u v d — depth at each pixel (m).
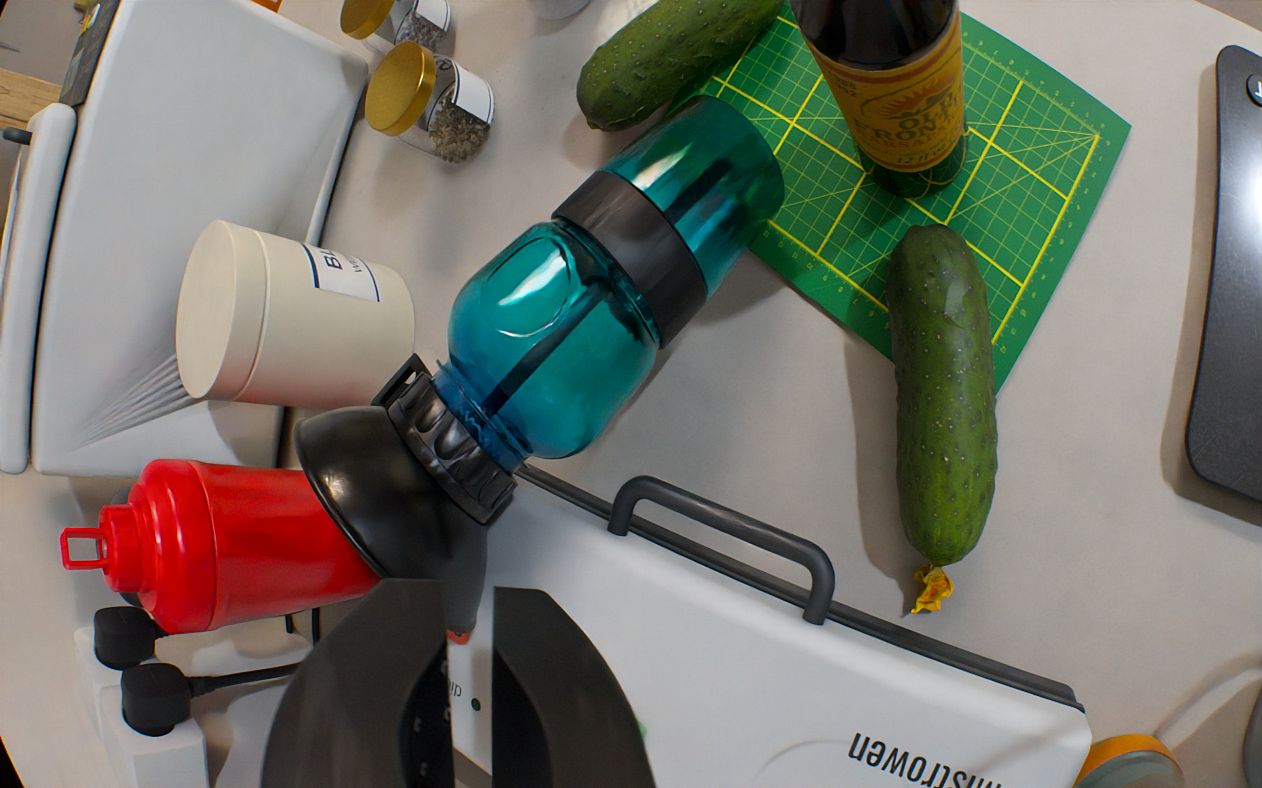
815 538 0.340
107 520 0.241
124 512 0.252
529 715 0.113
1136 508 0.265
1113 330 0.277
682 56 0.354
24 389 0.292
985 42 0.310
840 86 0.228
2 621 0.281
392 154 0.509
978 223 0.309
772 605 0.277
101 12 0.327
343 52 0.489
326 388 0.419
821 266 0.345
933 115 0.236
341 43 0.572
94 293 0.339
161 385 0.410
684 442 0.376
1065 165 0.289
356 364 0.430
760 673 0.265
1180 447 0.256
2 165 1.414
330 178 0.518
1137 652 0.256
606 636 0.298
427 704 0.116
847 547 0.332
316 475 0.240
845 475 0.336
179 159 0.381
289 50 0.439
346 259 0.438
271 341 0.361
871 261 0.334
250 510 0.308
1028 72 0.298
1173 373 0.260
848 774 0.244
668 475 0.379
